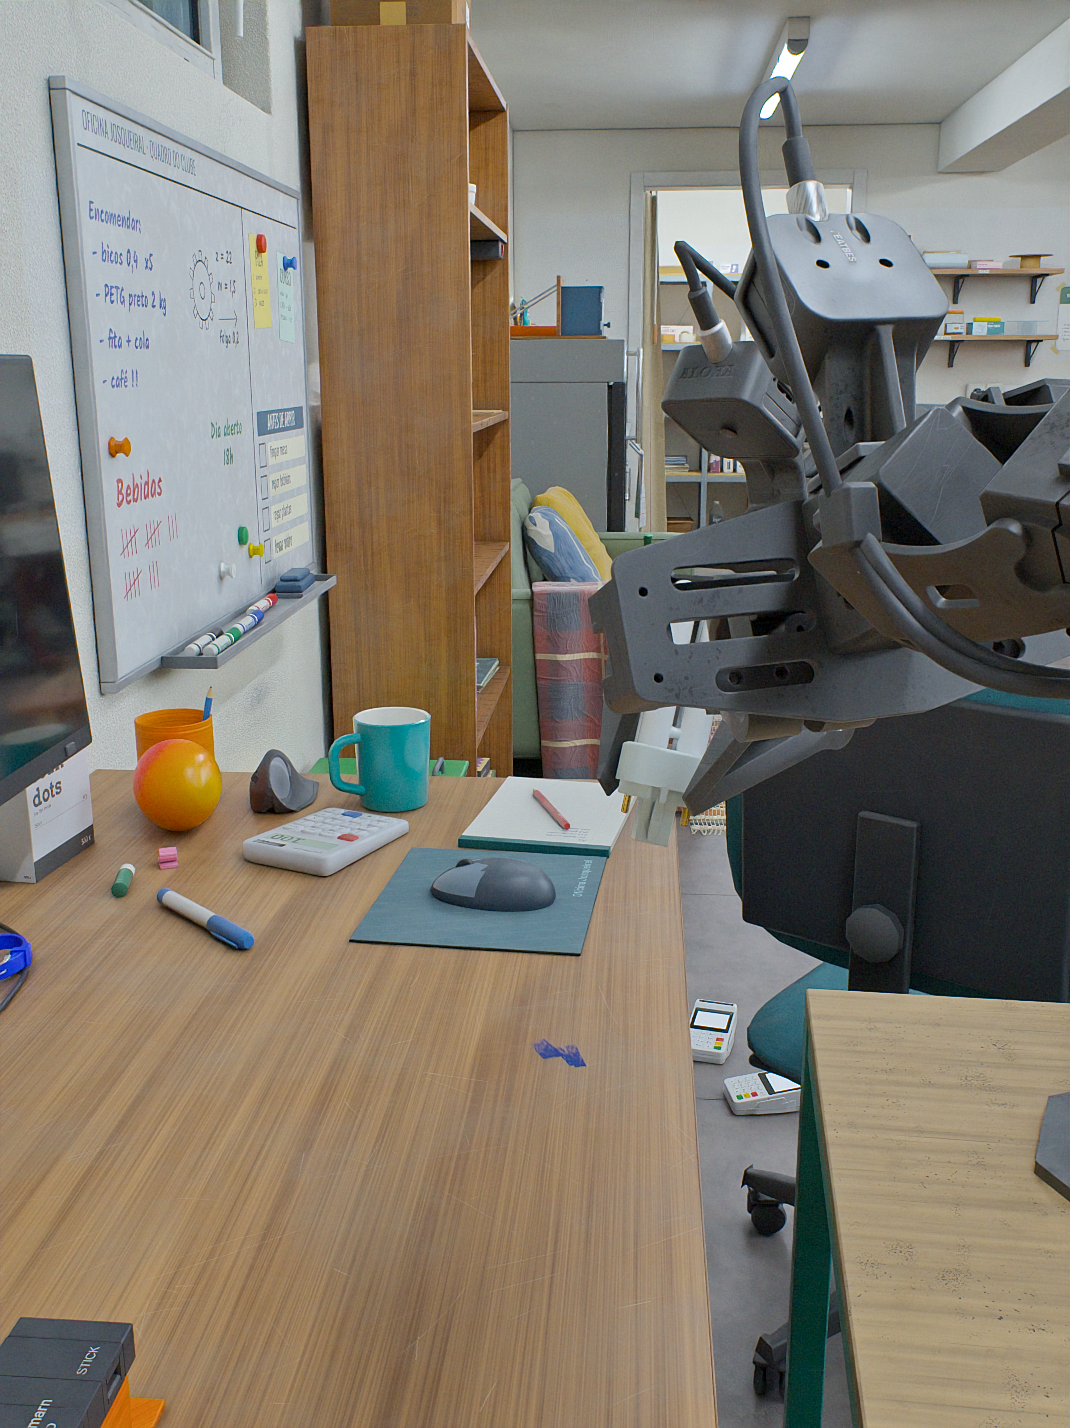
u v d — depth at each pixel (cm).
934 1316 71.6
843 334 36.6
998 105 539.9
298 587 231.7
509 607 355.6
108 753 169.7
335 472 271.1
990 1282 74.2
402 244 259.0
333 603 277.9
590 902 117.8
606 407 492.1
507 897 115.6
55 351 152.4
